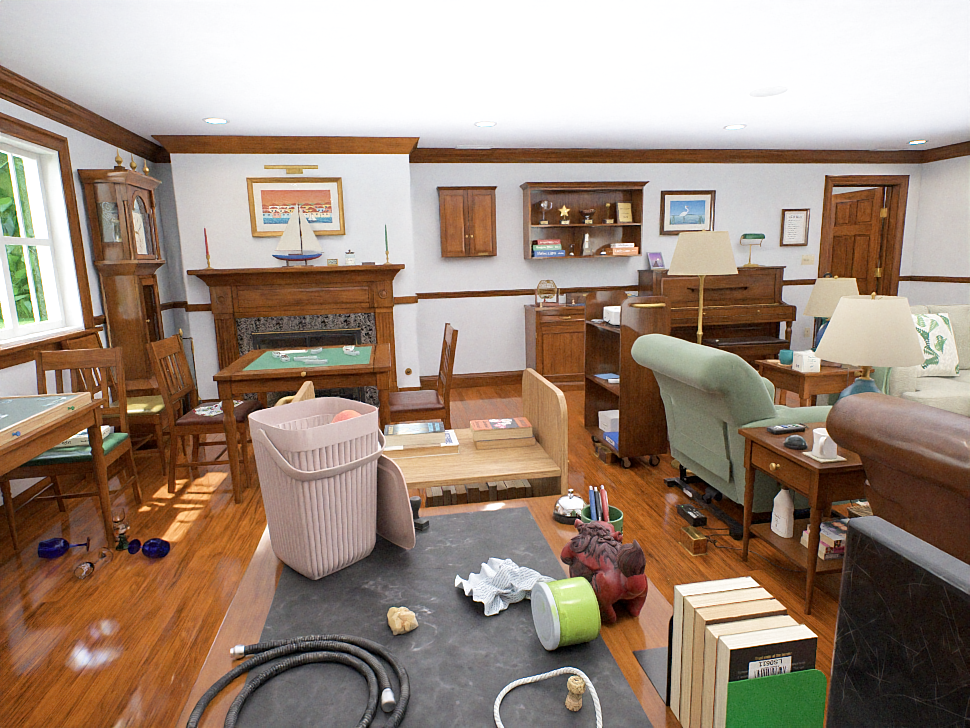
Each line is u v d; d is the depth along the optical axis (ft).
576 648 2.917
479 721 2.473
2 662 6.685
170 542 9.483
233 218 16.638
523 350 20.483
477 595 3.249
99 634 7.150
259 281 16.836
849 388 7.253
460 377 20.215
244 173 16.484
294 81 11.380
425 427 5.659
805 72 11.661
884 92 13.321
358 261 17.429
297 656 2.844
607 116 14.933
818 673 2.093
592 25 8.993
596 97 13.106
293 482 3.407
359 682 2.720
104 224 13.848
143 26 8.590
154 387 14.066
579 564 3.240
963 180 20.368
